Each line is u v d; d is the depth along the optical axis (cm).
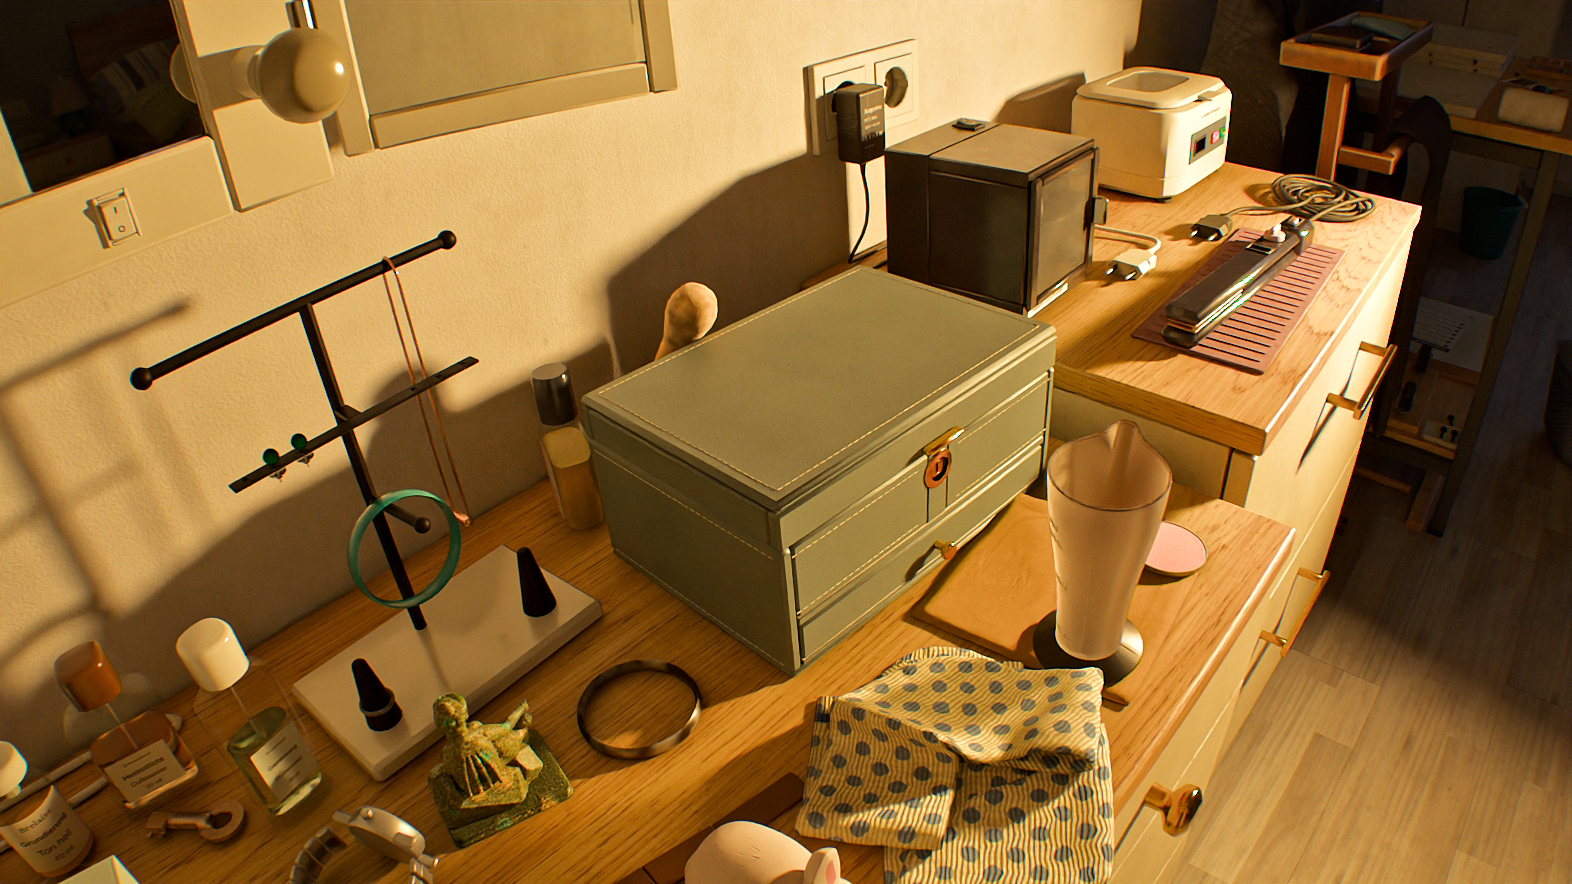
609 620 57.8
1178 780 61.1
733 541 50.6
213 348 41.0
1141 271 81.8
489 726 44.1
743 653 54.7
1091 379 69.2
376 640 55.2
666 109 69.3
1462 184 285.1
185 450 50.7
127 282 45.3
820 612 52.2
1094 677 48.4
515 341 66.3
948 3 89.9
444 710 41.7
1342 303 76.5
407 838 40.8
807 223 85.3
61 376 44.0
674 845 43.8
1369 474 181.4
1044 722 45.7
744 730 49.8
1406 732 128.5
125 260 44.9
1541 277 261.7
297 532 57.9
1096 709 46.3
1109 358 70.8
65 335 43.6
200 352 40.5
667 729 50.2
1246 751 130.4
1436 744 125.7
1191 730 56.7
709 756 48.4
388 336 58.7
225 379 51.3
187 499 51.6
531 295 66.0
